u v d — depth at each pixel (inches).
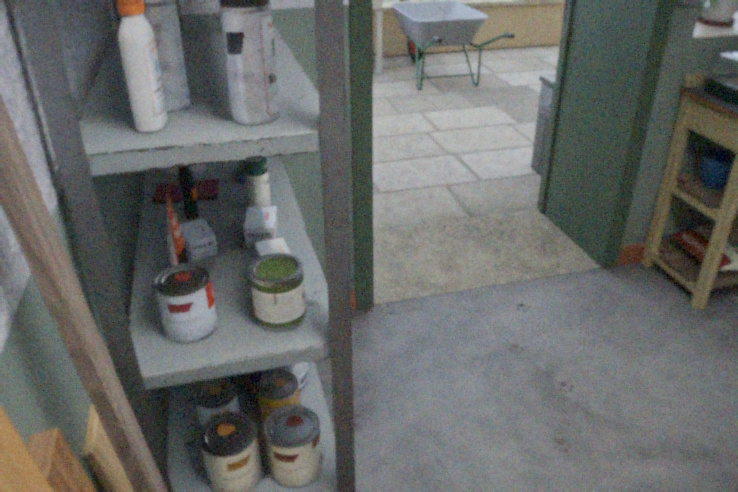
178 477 48.75
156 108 31.91
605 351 91.06
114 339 35.14
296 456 46.15
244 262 47.97
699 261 104.63
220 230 52.32
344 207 34.73
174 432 52.76
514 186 139.71
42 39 26.77
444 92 200.20
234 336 40.28
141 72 30.70
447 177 144.05
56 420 25.95
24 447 17.92
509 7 242.23
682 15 89.73
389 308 100.64
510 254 114.56
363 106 83.82
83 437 29.69
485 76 215.68
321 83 30.94
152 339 40.05
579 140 111.56
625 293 103.61
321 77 30.79
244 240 50.86
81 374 23.52
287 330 40.74
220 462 45.22
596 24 101.85
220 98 37.23
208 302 39.39
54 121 28.57
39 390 24.37
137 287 45.15
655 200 105.98
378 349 91.99
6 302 22.17
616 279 107.22
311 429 47.15
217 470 45.77
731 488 70.14
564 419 79.76
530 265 111.29
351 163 88.05
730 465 72.94
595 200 109.29
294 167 86.14
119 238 47.71
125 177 55.01
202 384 52.38
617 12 96.21
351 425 43.40
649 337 93.69
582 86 108.29
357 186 89.56
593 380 85.86
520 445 76.20
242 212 55.07
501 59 235.69
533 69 223.31
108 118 34.40
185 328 39.09
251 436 46.57
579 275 108.39
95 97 37.77
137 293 44.49
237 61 31.41
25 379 22.98
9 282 22.76
